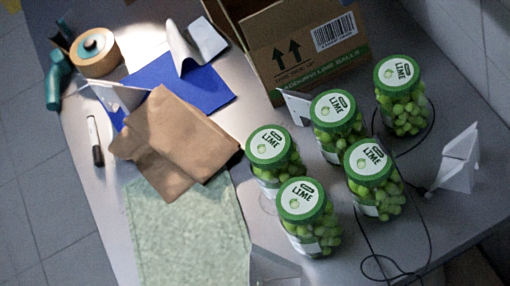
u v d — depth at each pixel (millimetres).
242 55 1636
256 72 1485
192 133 1533
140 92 1631
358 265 1294
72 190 2696
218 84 1604
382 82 1314
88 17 1855
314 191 1233
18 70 3142
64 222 2626
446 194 1320
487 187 1304
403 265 1270
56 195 2704
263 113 1533
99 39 1715
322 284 1294
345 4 808
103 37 1715
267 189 1354
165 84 1648
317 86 1530
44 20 1901
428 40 1517
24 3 1967
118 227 1480
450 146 1335
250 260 1245
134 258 1430
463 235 1268
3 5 3431
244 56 1633
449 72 1460
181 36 1649
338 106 1312
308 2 1330
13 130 2952
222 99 1579
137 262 1418
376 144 1248
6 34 3303
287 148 1295
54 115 2930
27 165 2826
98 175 1566
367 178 1218
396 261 1278
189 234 1420
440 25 1427
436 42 1504
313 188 1237
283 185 1256
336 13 1403
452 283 1897
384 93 1317
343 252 1316
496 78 1293
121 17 1818
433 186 1318
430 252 1238
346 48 1480
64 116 1689
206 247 1394
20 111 3000
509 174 1305
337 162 1373
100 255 2507
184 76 1645
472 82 1424
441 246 1269
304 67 1477
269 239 1371
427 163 1364
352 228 1336
